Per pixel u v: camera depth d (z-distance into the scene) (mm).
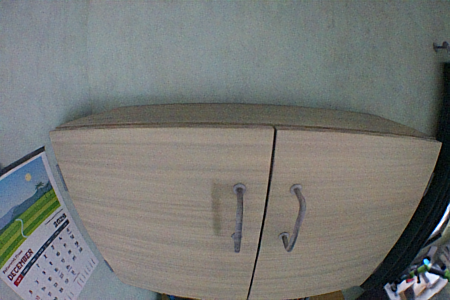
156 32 391
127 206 264
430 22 261
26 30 162
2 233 132
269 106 403
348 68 399
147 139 216
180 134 212
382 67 382
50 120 313
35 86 246
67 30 298
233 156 219
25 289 133
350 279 347
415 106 410
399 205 245
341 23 352
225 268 314
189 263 314
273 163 221
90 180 250
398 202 242
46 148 304
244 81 435
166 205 256
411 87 388
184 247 293
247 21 375
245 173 228
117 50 407
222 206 250
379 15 318
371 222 260
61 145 228
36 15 171
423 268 491
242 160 221
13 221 174
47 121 303
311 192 235
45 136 300
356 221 258
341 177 225
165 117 258
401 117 432
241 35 390
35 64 229
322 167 220
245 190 236
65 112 364
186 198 248
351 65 394
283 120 242
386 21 321
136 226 281
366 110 438
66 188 261
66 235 340
